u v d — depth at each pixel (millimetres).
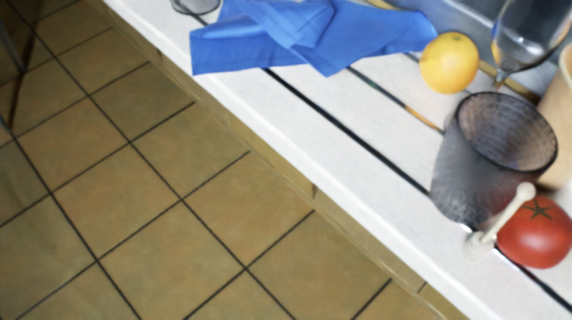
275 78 495
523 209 349
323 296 1192
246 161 1455
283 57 517
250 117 477
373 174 424
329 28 548
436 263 370
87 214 1322
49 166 1424
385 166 430
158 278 1210
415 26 553
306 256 1261
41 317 1129
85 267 1222
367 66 515
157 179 1405
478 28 493
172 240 1280
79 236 1279
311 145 443
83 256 1240
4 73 1688
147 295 1180
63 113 1564
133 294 1180
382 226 397
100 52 1766
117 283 1196
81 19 1899
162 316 1147
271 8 540
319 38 527
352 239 1112
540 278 362
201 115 1570
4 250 1239
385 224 393
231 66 506
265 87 490
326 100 480
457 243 381
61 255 1239
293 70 507
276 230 1309
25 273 1201
